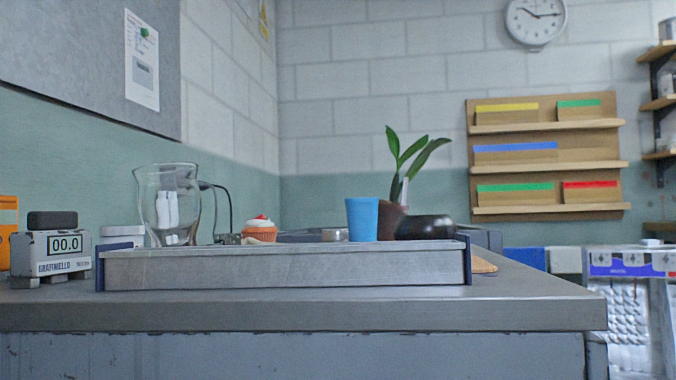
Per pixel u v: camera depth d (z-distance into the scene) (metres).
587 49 2.304
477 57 2.369
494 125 2.257
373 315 0.401
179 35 1.321
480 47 2.370
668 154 2.047
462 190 2.348
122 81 1.032
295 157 2.465
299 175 2.457
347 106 2.442
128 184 1.067
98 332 0.434
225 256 0.480
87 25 0.920
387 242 0.523
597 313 0.379
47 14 0.813
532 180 2.292
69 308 0.437
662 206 2.227
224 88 1.702
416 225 0.865
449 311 0.393
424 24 2.411
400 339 0.397
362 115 2.430
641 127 2.256
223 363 0.416
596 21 2.305
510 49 2.351
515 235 2.306
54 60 0.826
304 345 0.408
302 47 2.488
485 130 2.261
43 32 0.802
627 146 2.260
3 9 0.720
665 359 1.542
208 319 0.420
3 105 0.732
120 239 0.673
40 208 0.800
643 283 1.665
